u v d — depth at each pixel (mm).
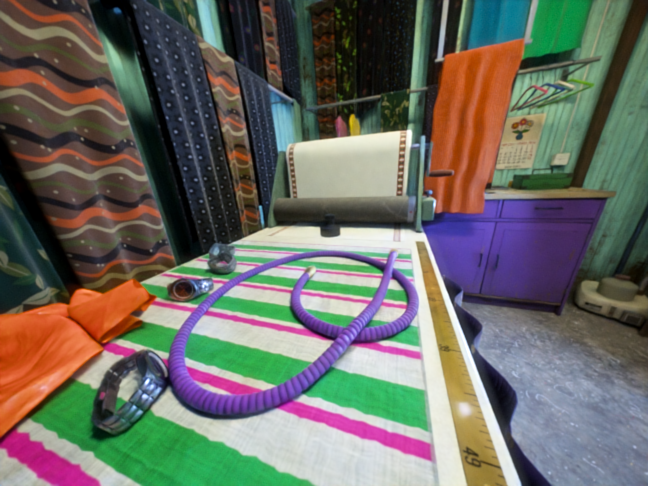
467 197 1234
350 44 1547
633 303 1312
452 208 1275
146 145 781
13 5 388
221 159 824
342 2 1489
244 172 957
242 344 256
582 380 999
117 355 251
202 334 277
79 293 322
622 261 1429
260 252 570
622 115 1347
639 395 926
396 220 709
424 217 665
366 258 458
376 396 188
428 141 1491
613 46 1261
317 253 508
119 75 698
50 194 428
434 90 1384
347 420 171
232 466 149
